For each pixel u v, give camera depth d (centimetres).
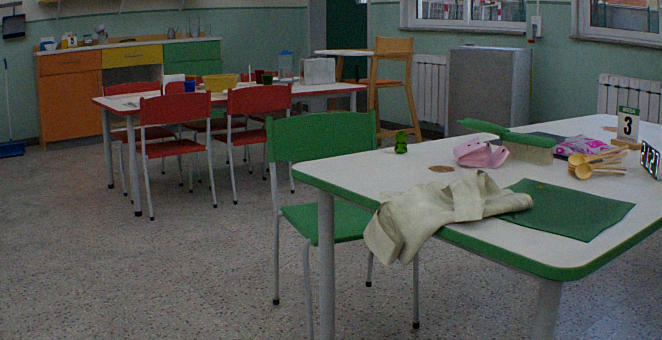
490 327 181.0
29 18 458.7
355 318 190.5
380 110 541.1
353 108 362.6
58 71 446.5
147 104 274.6
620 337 165.6
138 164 408.2
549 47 374.1
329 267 141.1
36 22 464.1
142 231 271.7
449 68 362.8
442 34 458.5
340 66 414.2
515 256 83.2
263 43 612.1
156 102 277.2
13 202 314.3
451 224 96.2
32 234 262.5
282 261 238.4
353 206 190.6
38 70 436.9
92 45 477.0
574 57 358.1
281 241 260.8
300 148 188.2
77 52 453.1
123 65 481.2
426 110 471.5
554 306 85.5
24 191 338.1
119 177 372.2
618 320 176.8
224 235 268.0
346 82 413.3
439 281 217.5
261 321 188.4
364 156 146.4
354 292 209.9
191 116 291.8
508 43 404.0
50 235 262.3
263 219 290.5
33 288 203.5
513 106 343.8
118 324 182.0
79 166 404.0
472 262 234.3
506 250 84.8
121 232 269.7
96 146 475.3
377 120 449.4
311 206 190.3
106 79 516.7
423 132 495.3
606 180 122.0
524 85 359.6
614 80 322.7
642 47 311.3
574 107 365.5
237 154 436.8
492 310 192.5
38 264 226.9
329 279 141.9
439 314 191.6
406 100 508.7
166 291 208.7
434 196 104.4
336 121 192.3
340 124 193.0
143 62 491.7
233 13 583.5
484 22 436.5
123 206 310.3
